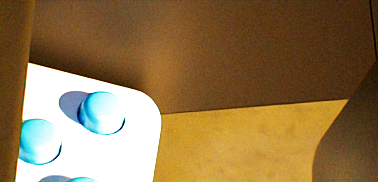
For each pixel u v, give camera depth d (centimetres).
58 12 13.0
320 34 12.7
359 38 12.7
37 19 13.2
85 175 12.1
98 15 13.0
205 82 13.6
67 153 12.3
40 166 12.0
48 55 13.6
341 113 8.5
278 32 12.8
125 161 12.5
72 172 12.1
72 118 12.7
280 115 16.3
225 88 13.6
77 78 13.2
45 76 13.1
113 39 13.2
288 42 12.9
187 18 12.8
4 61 5.1
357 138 8.1
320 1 12.4
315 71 13.2
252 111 16.3
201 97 13.8
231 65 13.3
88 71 13.7
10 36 5.2
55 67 13.7
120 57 13.4
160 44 13.2
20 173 11.9
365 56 12.9
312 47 12.9
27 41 5.2
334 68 13.1
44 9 13.0
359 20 12.5
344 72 13.1
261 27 12.8
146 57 13.4
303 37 12.8
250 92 13.6
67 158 12.2
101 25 13.1
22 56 5.1
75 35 13.3
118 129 12.8
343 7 12.4
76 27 13.2
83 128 12.6
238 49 13.1
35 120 12.2
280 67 13.2
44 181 11.9
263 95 13.6
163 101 13.9
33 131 12.1
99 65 13.6
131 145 12.7
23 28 5.2
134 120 13.0
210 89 13.6
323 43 12.8
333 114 16.1
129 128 12.8
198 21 12.8
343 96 13.4
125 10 12.9
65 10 13.0
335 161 8.4
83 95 13.0
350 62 13.0
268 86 13.5
